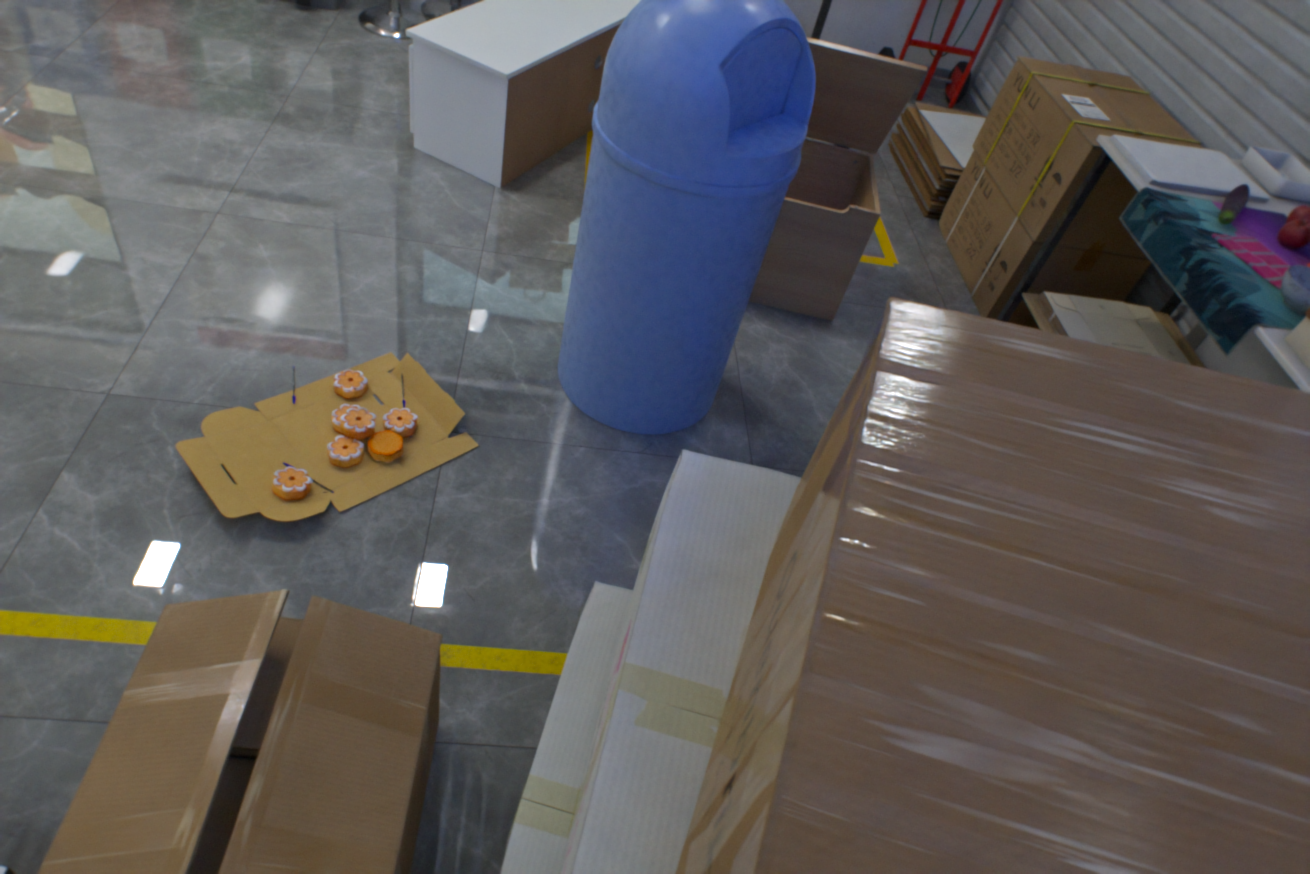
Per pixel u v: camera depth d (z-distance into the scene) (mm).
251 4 3570
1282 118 2404
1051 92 2662
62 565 1687
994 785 420
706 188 1699
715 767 687
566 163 3136
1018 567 521
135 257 2352
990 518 549
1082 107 2615
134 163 2651
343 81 3256
